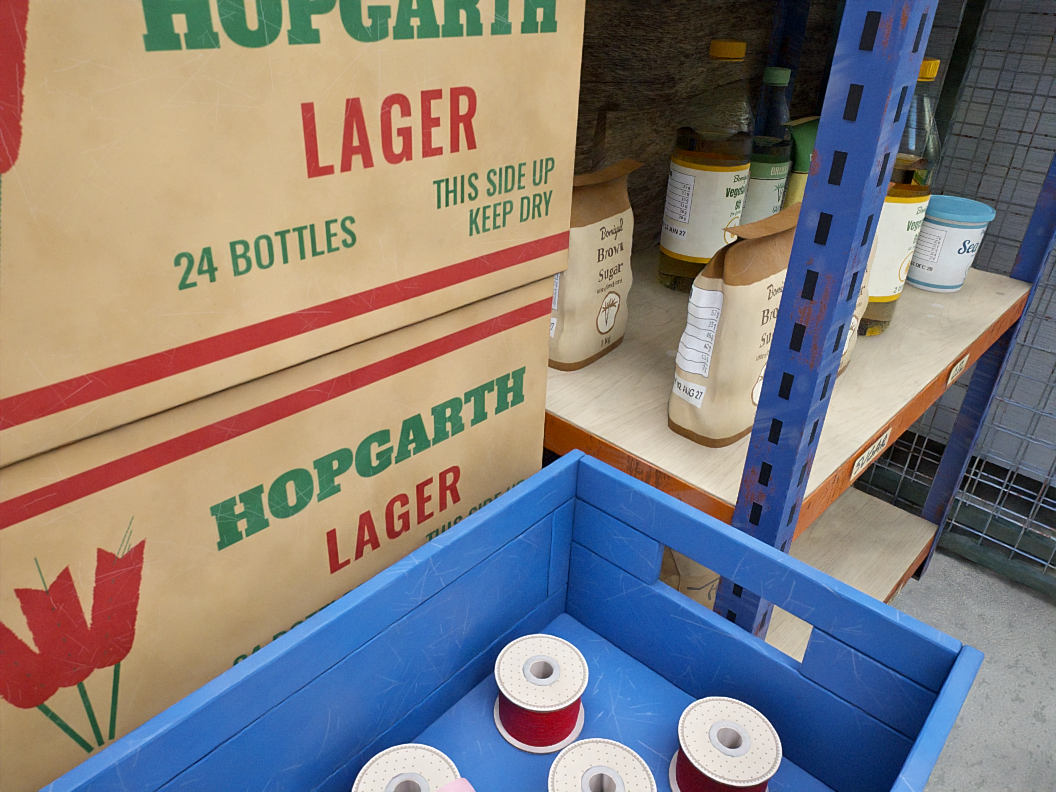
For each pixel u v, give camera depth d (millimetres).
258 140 335
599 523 565
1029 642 1223
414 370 464
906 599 1296
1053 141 1205
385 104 375
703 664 544
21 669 351
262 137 336
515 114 441
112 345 323
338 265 391
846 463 680
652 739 531
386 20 359
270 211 352
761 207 1067
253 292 362
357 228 391
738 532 491
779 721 514
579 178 735
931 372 838
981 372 1187
